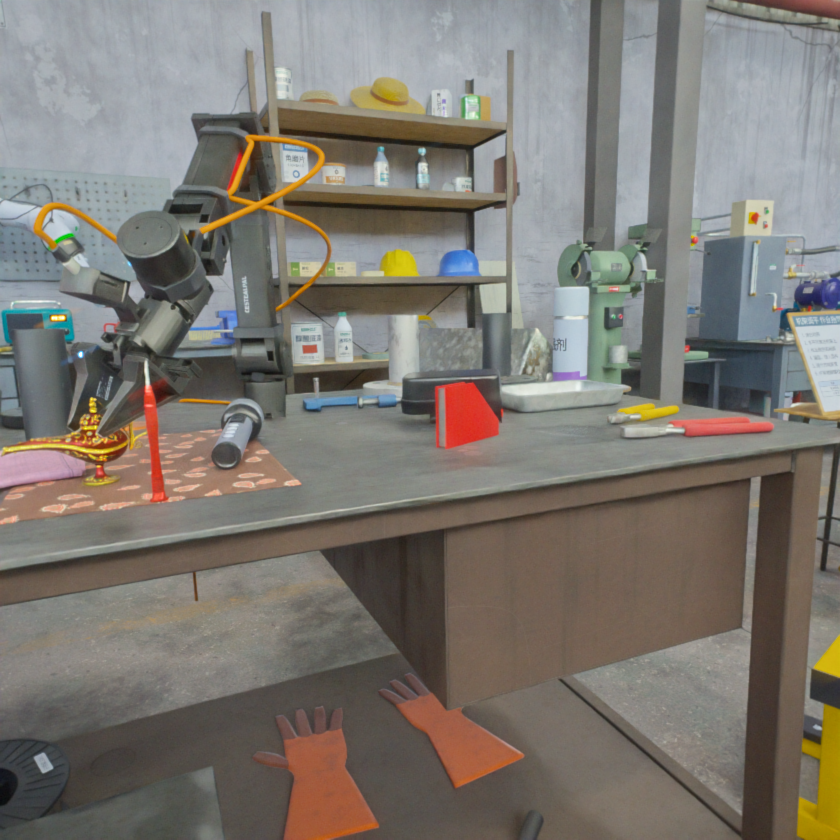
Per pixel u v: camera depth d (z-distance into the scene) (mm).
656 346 3558
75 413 658
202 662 1810
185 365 650
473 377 921
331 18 3262
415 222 3592
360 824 994
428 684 790
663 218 3436
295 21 3198
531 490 679
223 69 3104
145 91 2992
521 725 1221
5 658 1872
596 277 3050
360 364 3123
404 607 842
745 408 4691
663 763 1122
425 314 3698
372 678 1384
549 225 3932
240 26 3107
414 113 3044
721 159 4374
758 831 939
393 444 820
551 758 1133
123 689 1696
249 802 1052
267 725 1240
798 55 4493
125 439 666
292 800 1045
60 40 2843
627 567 822
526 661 780
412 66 3457
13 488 649
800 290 4356
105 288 621
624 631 836
